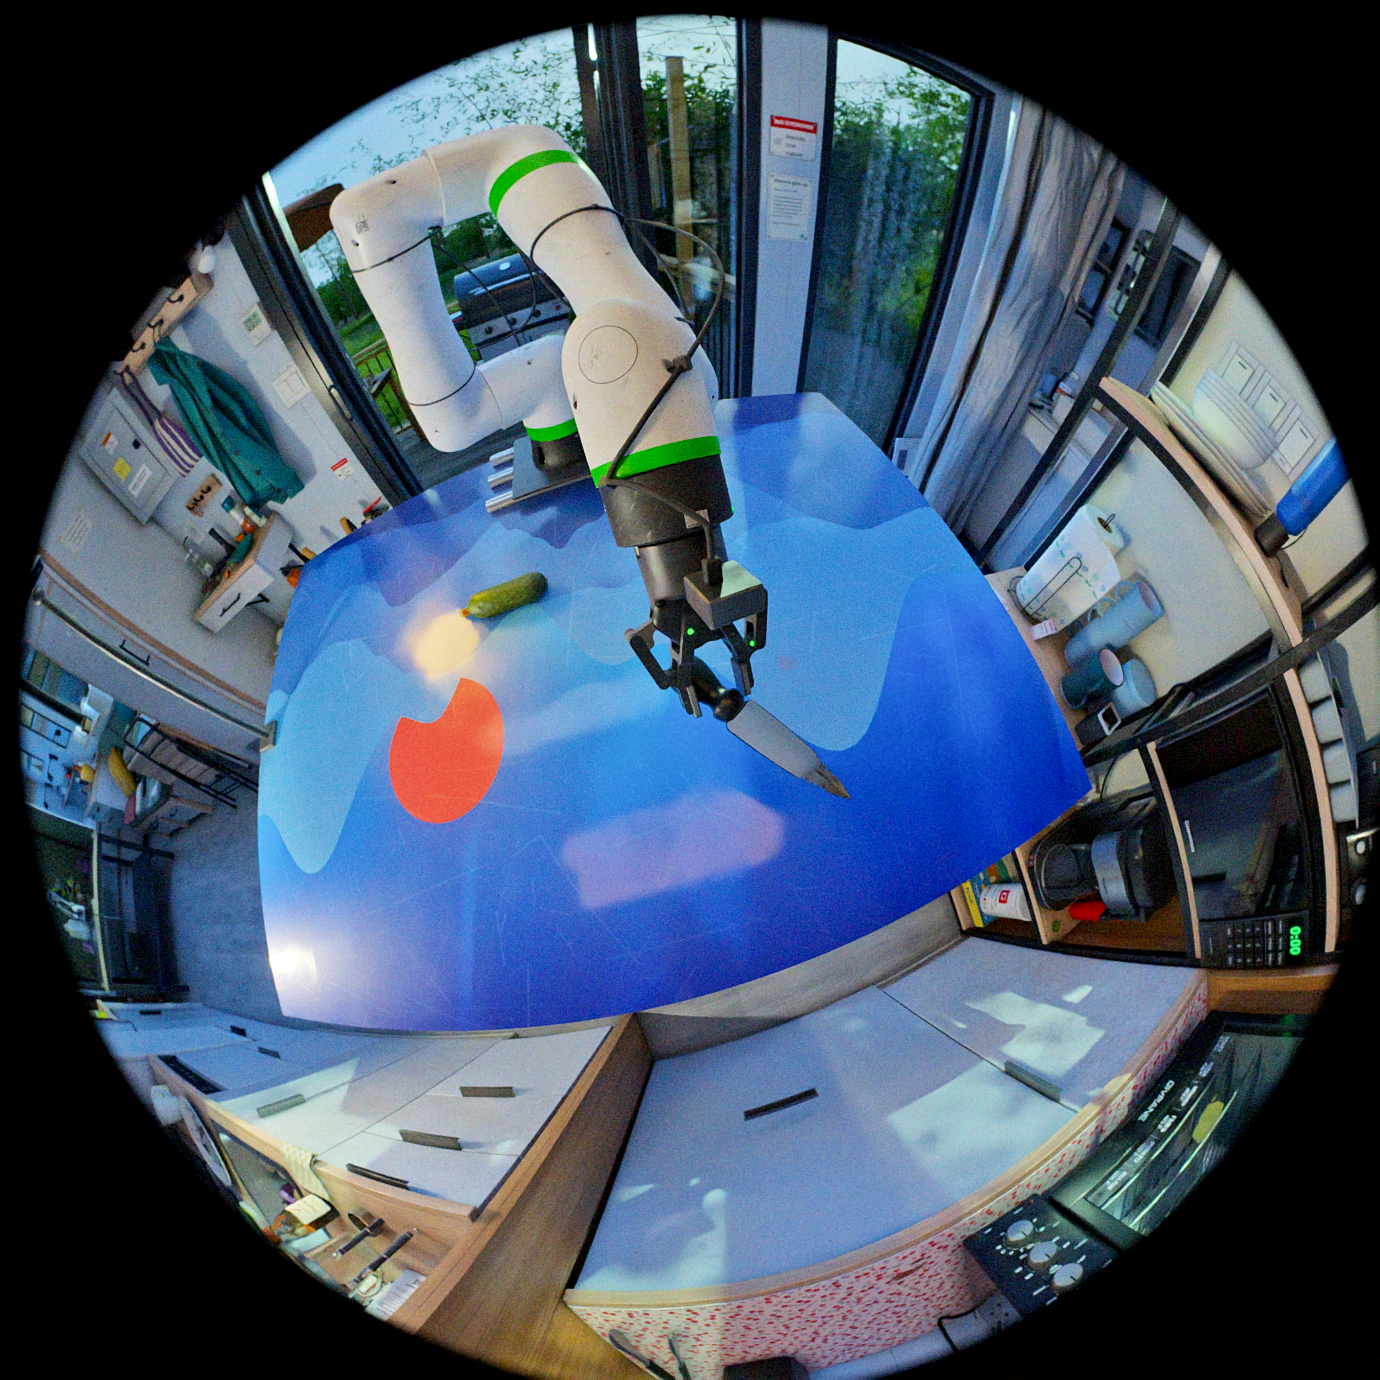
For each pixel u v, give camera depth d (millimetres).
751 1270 161
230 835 1164
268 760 501
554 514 666
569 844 458
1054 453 393
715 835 460
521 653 557
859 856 444
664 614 329
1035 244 348
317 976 362
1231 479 139
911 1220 174
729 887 437
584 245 211
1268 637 196
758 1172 375
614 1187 375
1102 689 540
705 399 237
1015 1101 293
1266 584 127
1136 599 451
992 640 548
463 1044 841
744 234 651
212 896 1008
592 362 197
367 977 375
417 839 457
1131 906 411
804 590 583
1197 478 180
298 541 951
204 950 856
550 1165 312
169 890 940
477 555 640
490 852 453
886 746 492
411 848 452
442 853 451
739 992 1038
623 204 491
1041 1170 145
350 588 643
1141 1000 282
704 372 260
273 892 407
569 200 170
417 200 111
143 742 616
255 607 1022
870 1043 691
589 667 544
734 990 1041
